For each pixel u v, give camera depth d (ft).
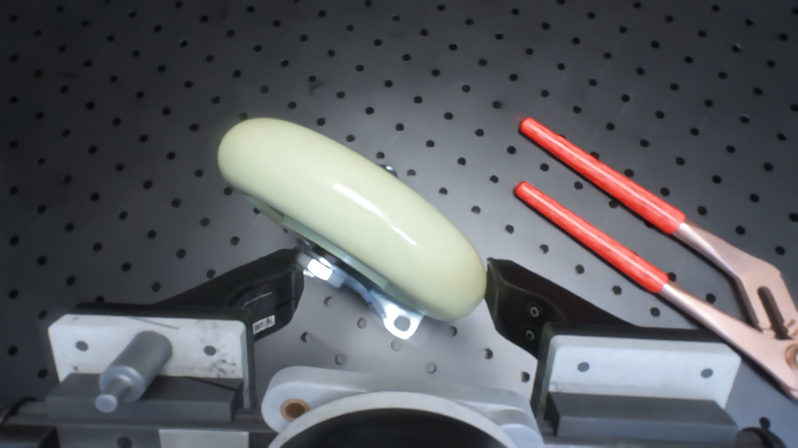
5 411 0.332
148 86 1.099
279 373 0.301
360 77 1.091
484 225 0.983
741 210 0.979
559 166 1.016
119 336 0.344
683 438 0.342
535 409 0.389
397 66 1.097
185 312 0.363
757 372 0.890
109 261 0.982
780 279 0.909
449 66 1.094
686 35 1.100
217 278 0.493
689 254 0.956
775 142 1.019
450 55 1.102
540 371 0.381
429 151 1.034
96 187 1.030
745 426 0.865
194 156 1.045
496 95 1.069
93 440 0.334
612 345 0.351
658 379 0.357
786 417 0.868
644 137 1.030
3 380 0.921
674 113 1.045
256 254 0.978
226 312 0.366
